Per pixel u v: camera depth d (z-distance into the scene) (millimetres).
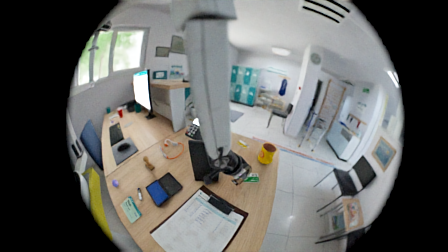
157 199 229
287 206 826
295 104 2108
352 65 914
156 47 1030
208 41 69
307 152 1853
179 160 448
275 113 2383
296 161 1572
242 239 182
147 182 278
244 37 2153
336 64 1460
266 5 673
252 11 906
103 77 404
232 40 2519
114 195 124
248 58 3764
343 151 1509
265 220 250
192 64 77
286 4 517
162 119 774
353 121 1568
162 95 724
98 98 407
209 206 280
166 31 994
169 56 1380
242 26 1519
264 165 520
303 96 1867
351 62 857
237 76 3859
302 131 2866
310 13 448
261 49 2947
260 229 217
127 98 940
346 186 499
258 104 4434
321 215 581
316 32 828
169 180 331
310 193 950
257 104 4454
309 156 1727
